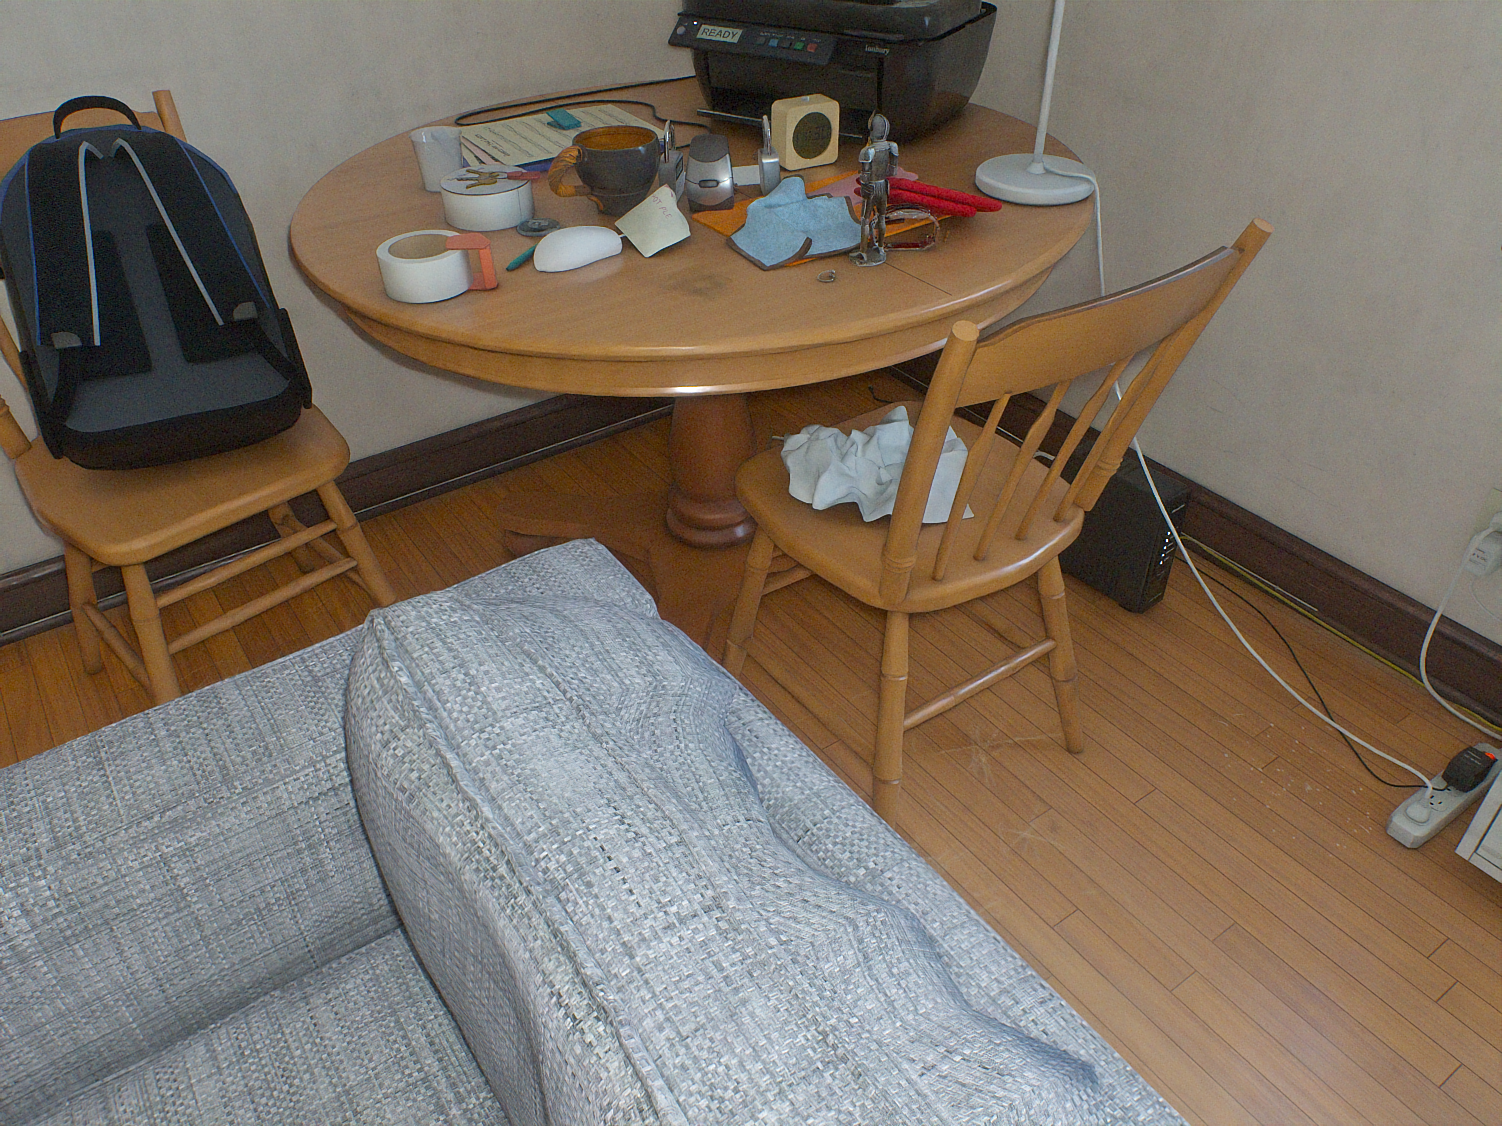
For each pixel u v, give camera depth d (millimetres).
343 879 980
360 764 785
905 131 1754
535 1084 727
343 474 2200
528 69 2032
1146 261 2041
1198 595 2049
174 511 1504
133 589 1528
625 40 2111
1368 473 1834
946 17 1667
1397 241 1667
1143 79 1916
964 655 1927
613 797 704
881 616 2011
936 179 1655
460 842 699
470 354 1343
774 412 2591
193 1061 907
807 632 1978
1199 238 1936
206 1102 877
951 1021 625
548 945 642
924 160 1723
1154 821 1638
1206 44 1802
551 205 1584
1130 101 1952
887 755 1487
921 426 1116
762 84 1799
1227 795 1676
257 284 1527
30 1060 883
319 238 1494
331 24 1812
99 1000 893
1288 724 1790
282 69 1803
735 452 1901
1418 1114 1297
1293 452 1933
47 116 1602
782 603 2042
